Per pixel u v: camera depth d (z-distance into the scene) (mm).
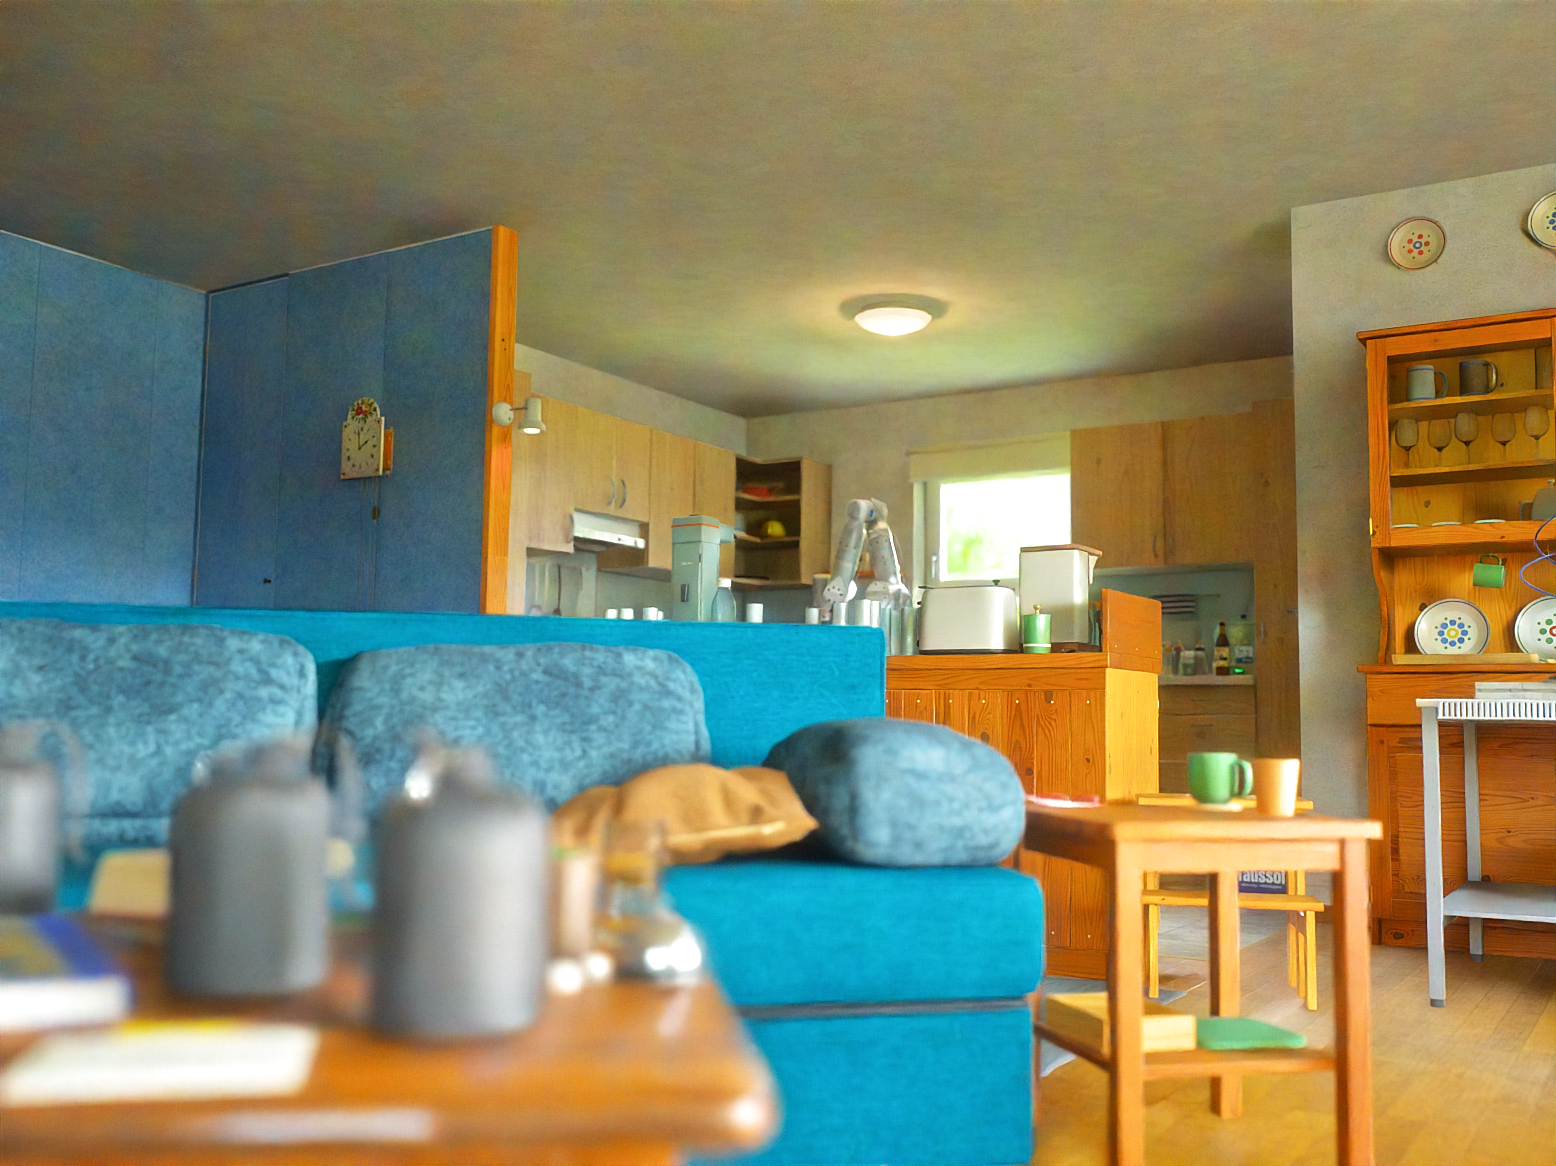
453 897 923
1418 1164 2217
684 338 7188
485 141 4770
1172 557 7216
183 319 6395
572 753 2466
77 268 5981
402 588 5675
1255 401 6836
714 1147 807
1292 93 4321
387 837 942
